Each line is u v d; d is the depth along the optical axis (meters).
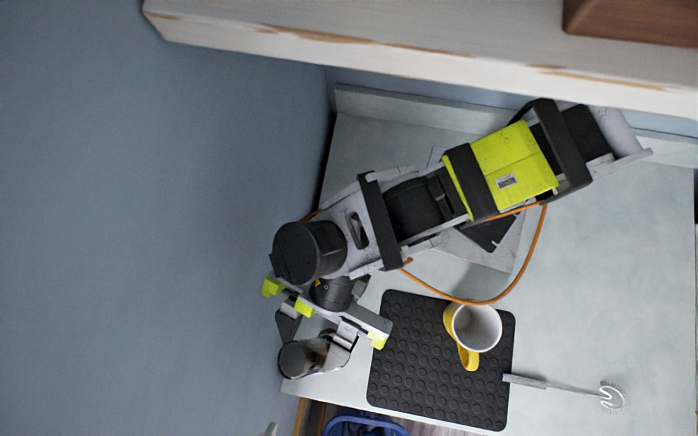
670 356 0.594
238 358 0.386
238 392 0.409
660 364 0.592
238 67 0.260
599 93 0.149
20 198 0.116
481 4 0.147
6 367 0.121
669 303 0.611
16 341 0.123
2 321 0.117
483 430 0.579
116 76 0.147
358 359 0.605
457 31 0.145
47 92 0.119
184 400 0.268
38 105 0.117
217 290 0.294
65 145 0.129
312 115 0.549
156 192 0.188
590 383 0.589
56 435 0.149
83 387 0.160
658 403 0.580
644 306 0.611
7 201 0.112
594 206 0.647
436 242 0.256
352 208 0.268
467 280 0.627
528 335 0.606
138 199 0.175
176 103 0.192
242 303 0.366
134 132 0.164
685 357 0.593
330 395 0.595
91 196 0.145
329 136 0.760
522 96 0.552
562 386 0.589
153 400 0.223
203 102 0.220
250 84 0.288
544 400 0.585
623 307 0.611
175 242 0.216
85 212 0.143
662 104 0.149
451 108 0.598
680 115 0.154
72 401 0.154
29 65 0.111
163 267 0.207
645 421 0.575
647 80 0.139
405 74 0.161
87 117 0.136
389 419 1.271
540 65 0.141
